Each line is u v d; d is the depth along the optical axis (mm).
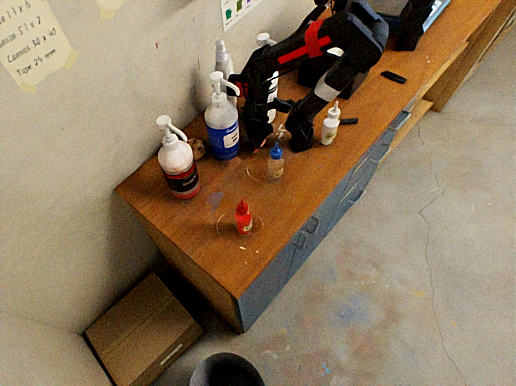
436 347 1336
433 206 1660
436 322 1383
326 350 1410
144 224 1161
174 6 821
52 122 756
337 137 940
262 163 946
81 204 978
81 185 935
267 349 1461
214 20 949
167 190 966
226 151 940
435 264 1508
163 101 985
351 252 1620
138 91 892
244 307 1022
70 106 766
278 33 1230
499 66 2064
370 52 605
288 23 1241
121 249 1282
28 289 1018
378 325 1420
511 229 1525
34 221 882
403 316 1420
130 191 995
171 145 765
